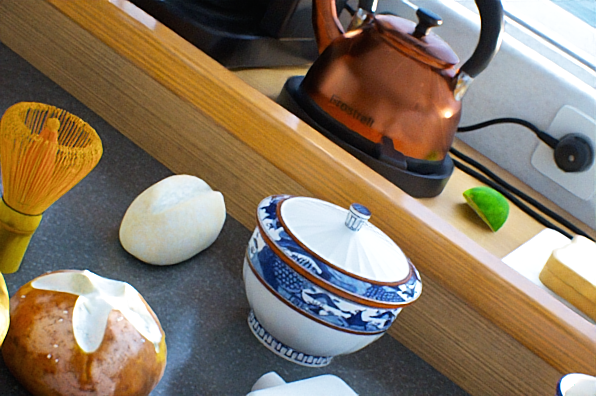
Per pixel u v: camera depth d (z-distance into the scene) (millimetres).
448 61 1026
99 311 634
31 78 1007
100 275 777
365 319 761
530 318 836
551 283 965
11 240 714
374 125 1006
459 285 859
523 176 1237
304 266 742
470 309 866
